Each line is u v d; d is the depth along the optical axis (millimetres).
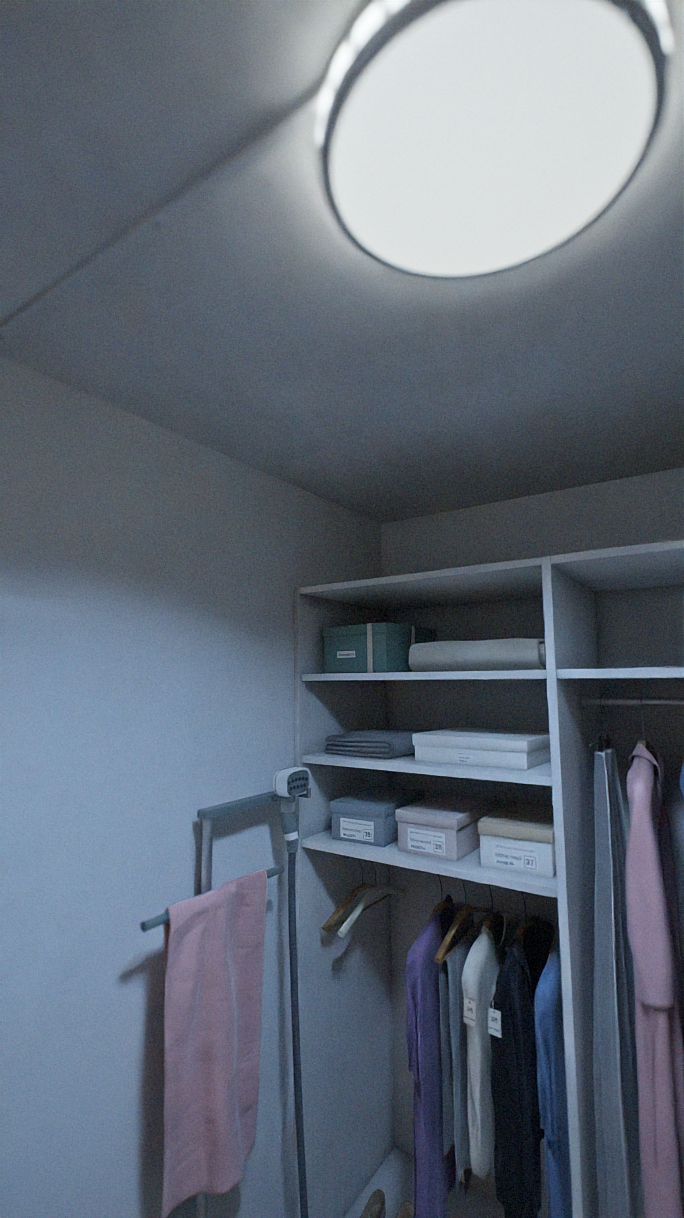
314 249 890
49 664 1211
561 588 1520
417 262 845
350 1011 1975
